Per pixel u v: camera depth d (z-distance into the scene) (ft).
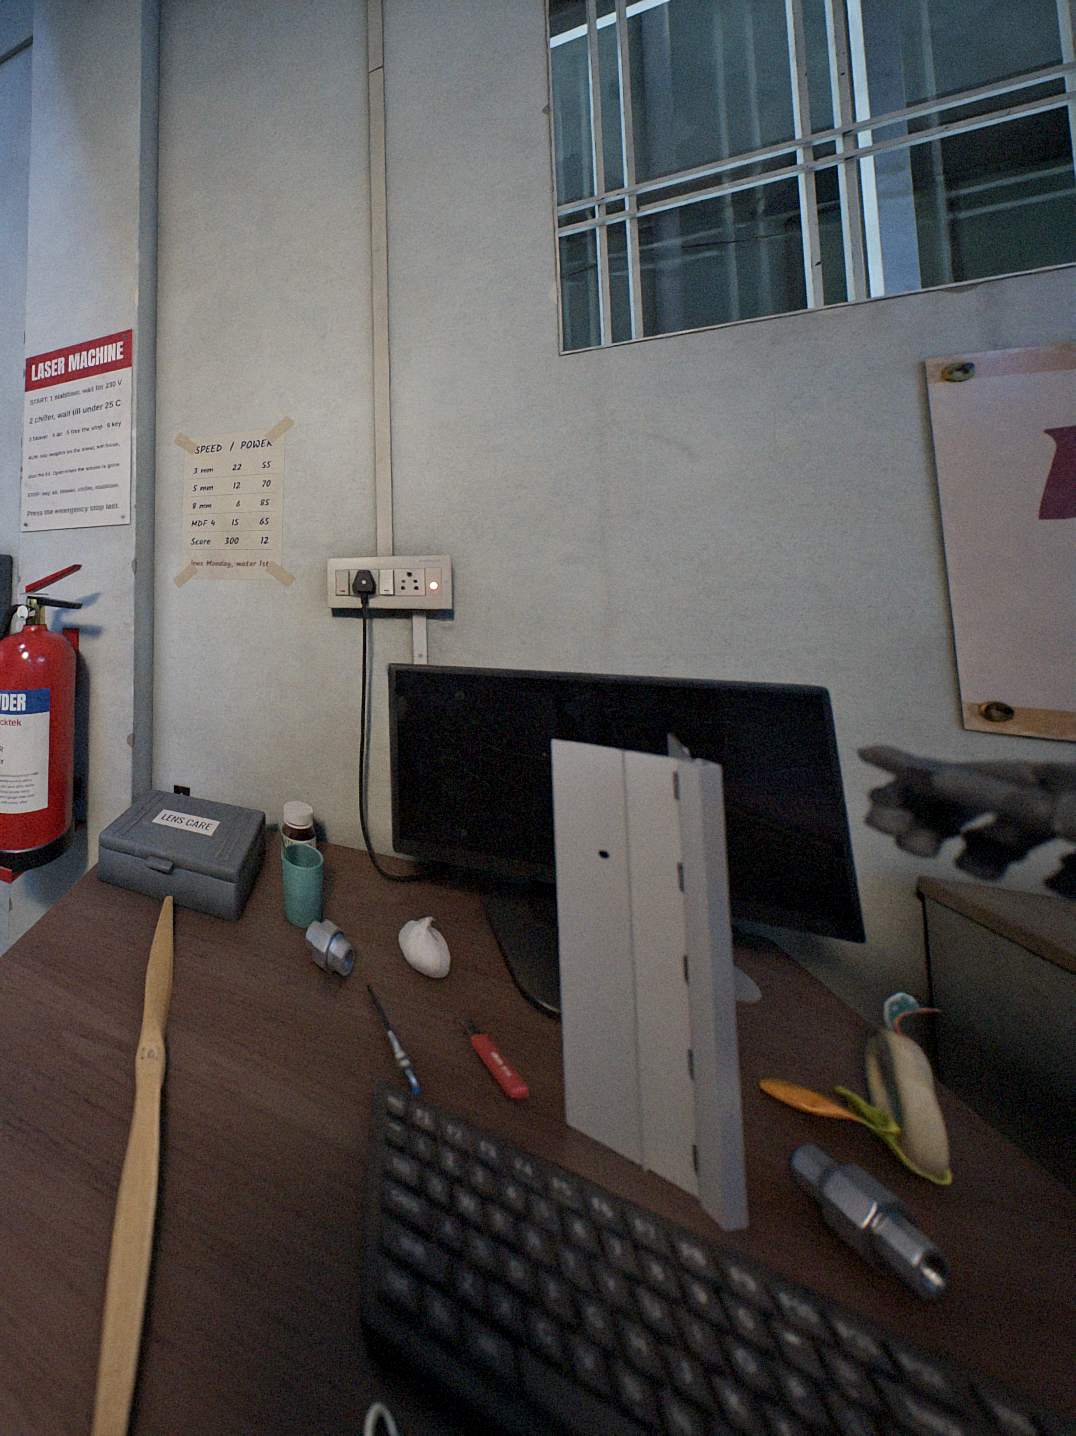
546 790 1.504
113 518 2.627
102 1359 0.711
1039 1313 0.776
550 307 2.045
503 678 1.589
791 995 1.396
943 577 1.547
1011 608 1.469
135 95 2.740
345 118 2.472
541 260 2.068
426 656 2.143
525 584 2.029
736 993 1.396
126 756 2.523
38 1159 0.984
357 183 2.427
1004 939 1.298
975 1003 1.363
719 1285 0.764
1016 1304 0.785
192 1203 0.913
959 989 1.400
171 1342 0.743
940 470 1.553
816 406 1.690
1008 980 1.292
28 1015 1.322
